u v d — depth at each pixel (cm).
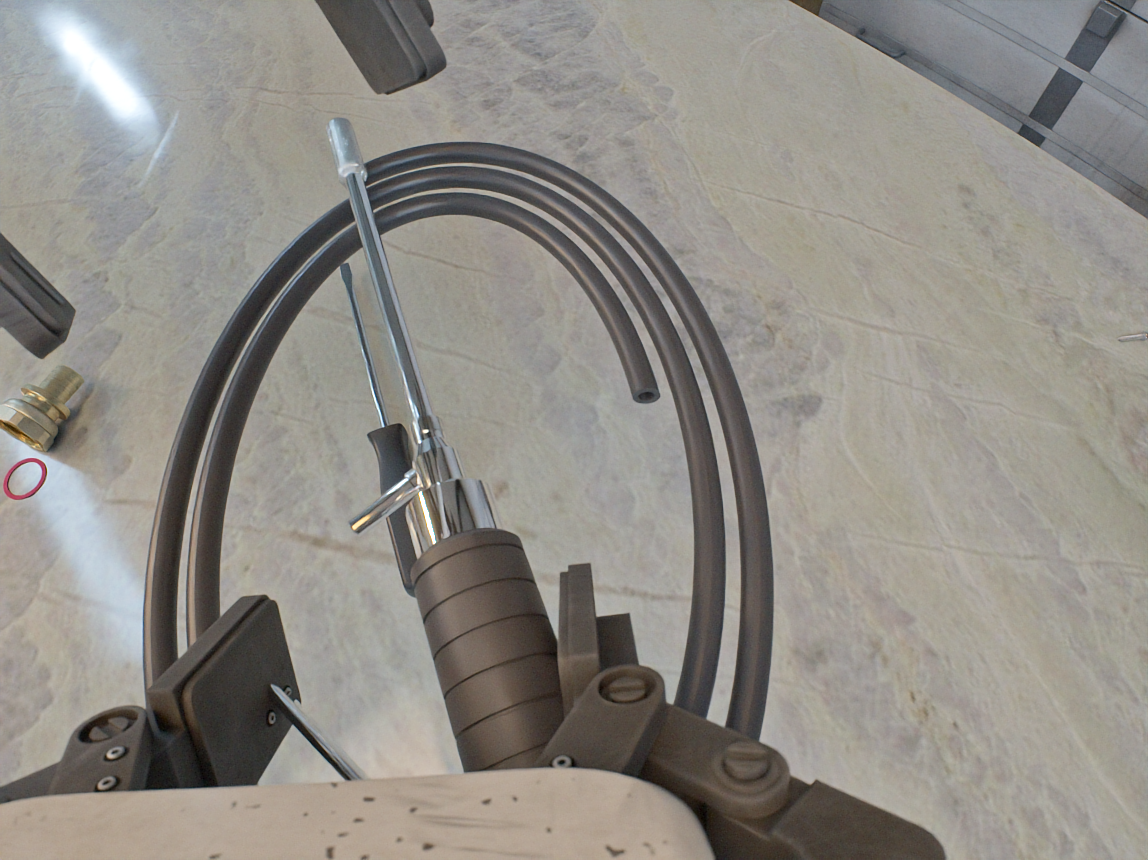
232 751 12.0
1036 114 165.9
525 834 6.6
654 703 9.8
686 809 7.3
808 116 58.5
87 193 53.1
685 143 56.3
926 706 35.0
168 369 44.8
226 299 47.7
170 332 46.3
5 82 61.1
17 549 38.4
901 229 52.0
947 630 37.0
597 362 45.4
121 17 66.2
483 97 59.0
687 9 66.6
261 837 6.7
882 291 48.9
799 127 57.7
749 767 8.7
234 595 37.5
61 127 57.4
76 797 7.7
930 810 32.5
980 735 34.3
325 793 7.5
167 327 46.5
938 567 38.8
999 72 166.7
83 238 50.6
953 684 35.6
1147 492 41.2
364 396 43.9
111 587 37.5
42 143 56.4
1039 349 46.6
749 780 8.7
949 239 51.6
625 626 13.2
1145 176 154.0
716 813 8.7
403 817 7.0
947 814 32.4
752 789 8.5
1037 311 48.3
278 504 40.2
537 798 7.2
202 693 11.4
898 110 59.4
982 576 38.5
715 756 9.2
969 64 171.4
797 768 33.6
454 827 6.8
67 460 41.3
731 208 52.6
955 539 39.7
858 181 54.5
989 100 173.2
